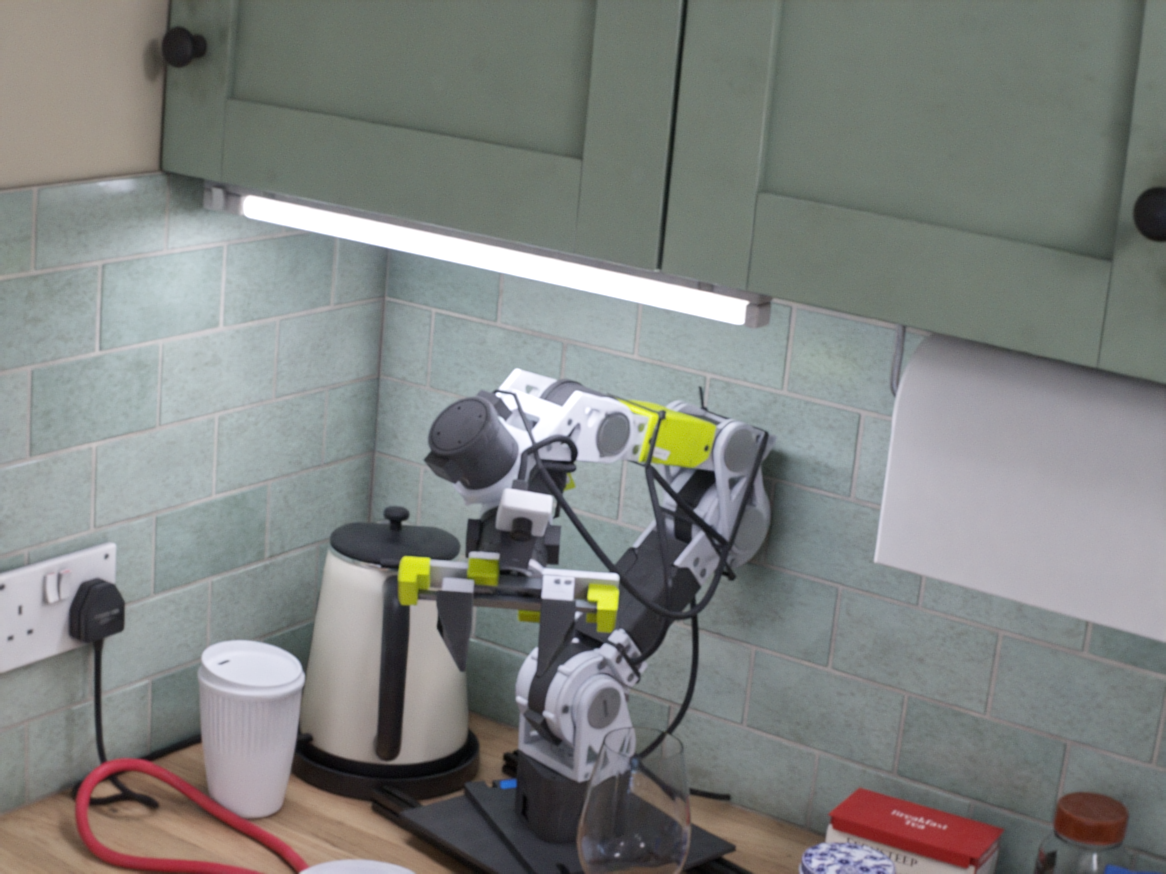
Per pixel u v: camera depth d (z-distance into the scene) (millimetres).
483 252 1634
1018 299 1366
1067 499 1441
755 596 1889
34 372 1699
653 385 1912
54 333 1709
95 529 1800
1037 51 1337
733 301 1521
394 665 1800
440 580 1613
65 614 1775
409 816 1799
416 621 1869
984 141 1369
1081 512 1437
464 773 1923
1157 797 1702
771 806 1916
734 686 1917
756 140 1454
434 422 1623
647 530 1813
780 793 1909
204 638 1951
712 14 1456
